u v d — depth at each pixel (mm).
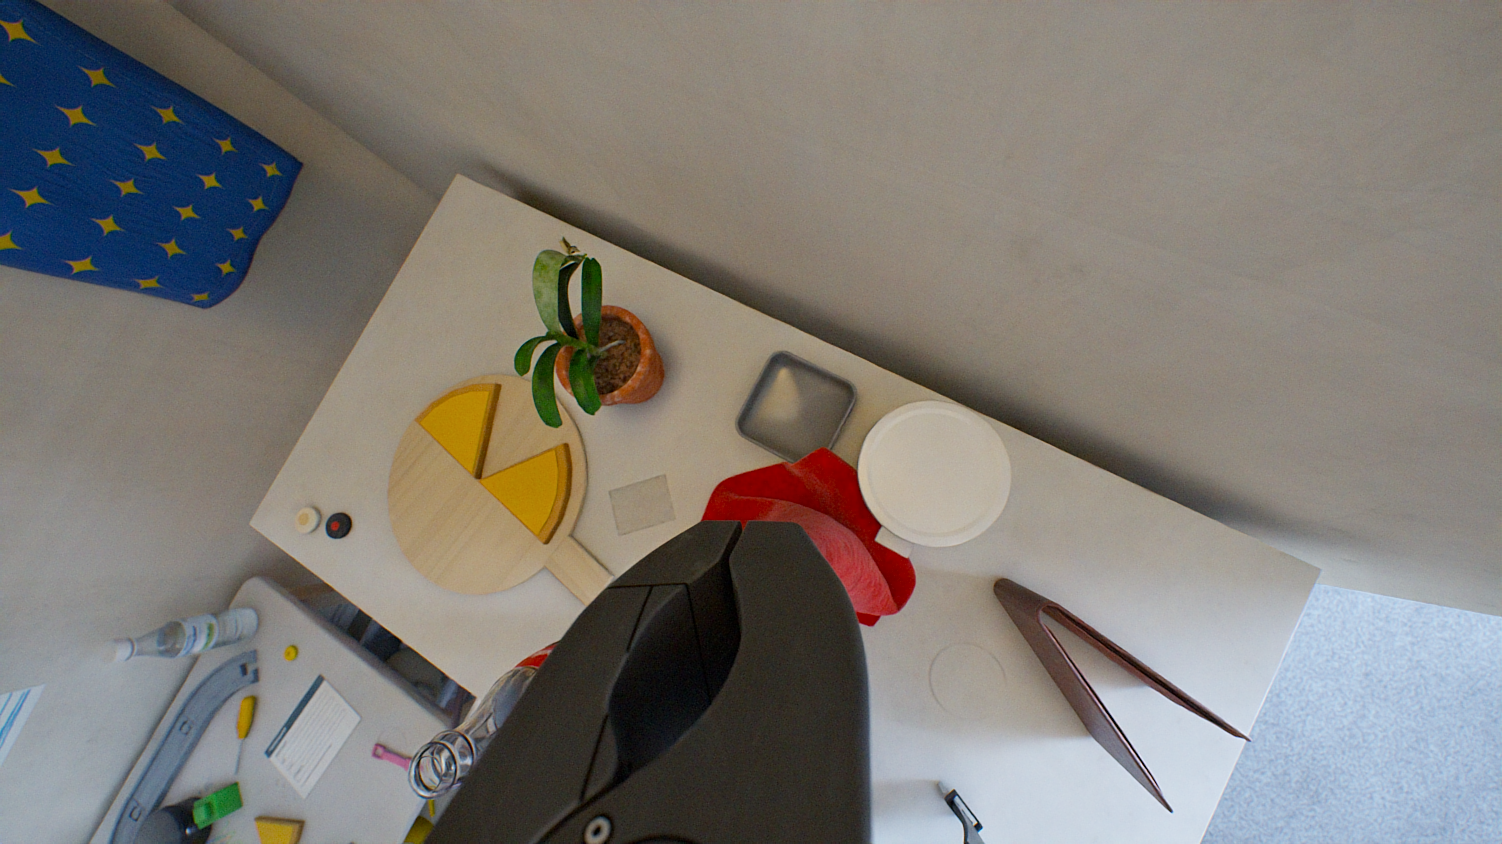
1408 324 144
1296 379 190
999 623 334
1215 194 136
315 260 717
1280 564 313
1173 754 307
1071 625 271
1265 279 154
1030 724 322
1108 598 325
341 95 501
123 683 748
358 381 451
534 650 384
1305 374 185
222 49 548
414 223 817
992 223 193
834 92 170
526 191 494
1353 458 220
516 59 257
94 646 695
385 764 715
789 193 247
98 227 461
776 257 333
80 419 581
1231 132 119
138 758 818
